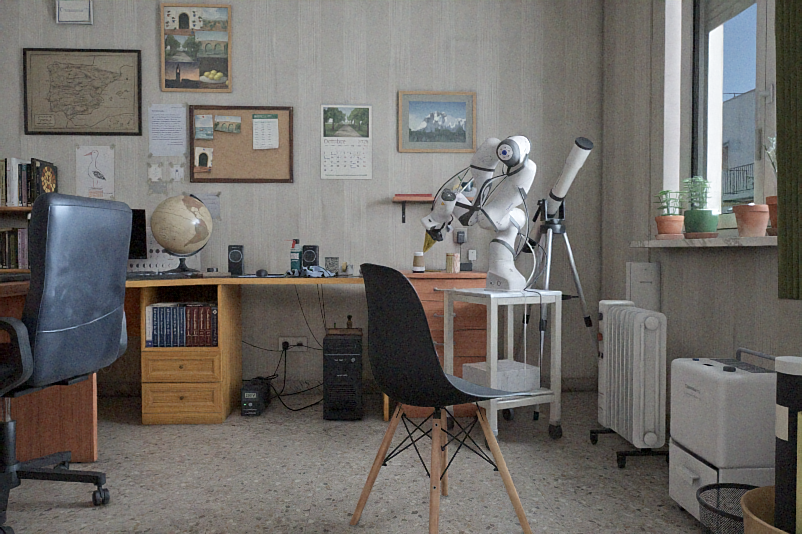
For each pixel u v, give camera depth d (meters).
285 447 2.708
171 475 2.370
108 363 2.147
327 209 3.695
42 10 3.580
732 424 1.770
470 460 2.542
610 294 3.638
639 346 2.419
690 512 1.942
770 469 1.779
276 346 3.700
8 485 1.953
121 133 3.605
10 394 1.831
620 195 3.492
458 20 3.707
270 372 3.702
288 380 3.709
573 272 3.405
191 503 2.107
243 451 2.654
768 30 2.258
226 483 2.289
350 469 2.436
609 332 2.675
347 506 2.083
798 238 1.524
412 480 2.320
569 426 3.035
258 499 2.142
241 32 3.642
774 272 2.164
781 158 1.571
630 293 3.053
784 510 1.130
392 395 1.794
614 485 2.271
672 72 2.970
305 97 3.671
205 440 2.808
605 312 2.709
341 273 3.440
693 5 2.808
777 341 2.149
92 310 2.006
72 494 2.185
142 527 1.924
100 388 3.640
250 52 3.648
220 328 3.067
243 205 3.668
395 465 2.482
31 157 3.598
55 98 3.585
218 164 3.644
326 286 3.706
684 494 1.971
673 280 2.884
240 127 3.643
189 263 3.660
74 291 1.907
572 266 3.402
